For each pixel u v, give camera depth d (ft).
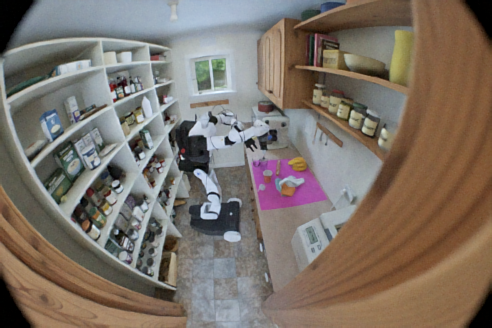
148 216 3.698
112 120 2.585
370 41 1.463
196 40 5.256
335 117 2.582
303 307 0.528
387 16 0.734
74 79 1.340
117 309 1.100
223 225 5.807
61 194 1.324
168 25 3.121
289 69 3.272
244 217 6.743
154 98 4.558
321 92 3.050
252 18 3.664
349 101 2.204
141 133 4.250
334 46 2.227
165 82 5.459
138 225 3.258
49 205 0.882
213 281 4.382
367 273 0.210
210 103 7.257
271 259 2.572
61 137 1.121
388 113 1.648
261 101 7.130
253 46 5.792
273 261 2.535
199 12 2.697
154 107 4.759
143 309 1.777
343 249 0.312
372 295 0.168
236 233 5.469
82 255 1.605
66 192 1.458
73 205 1.305
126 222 3.298
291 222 3.239
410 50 0.685
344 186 2.952
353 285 0.243
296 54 3.032
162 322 1.985
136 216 3.322
